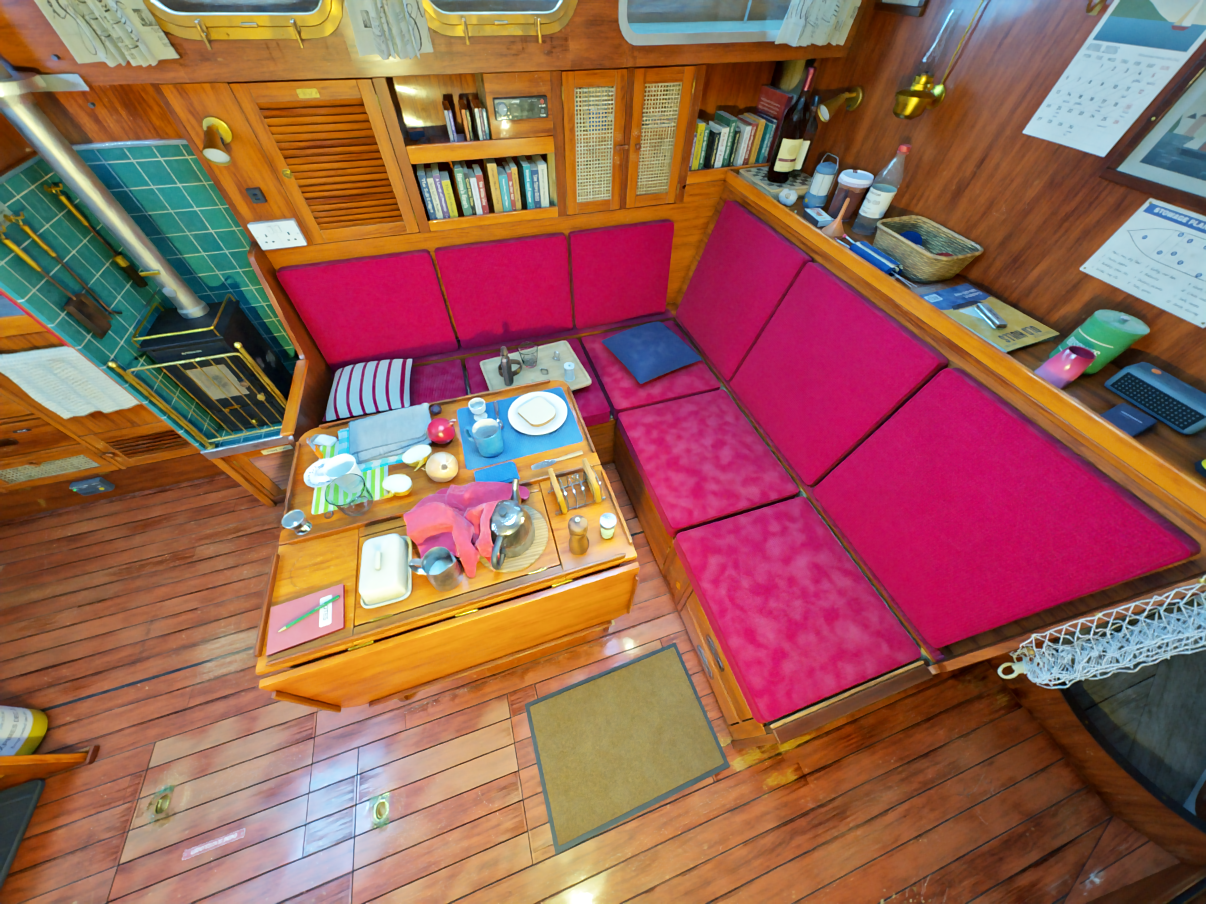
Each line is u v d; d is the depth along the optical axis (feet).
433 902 3.738
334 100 4.213
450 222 5.367
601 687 4.799
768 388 5.312
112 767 4.312
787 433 5.095
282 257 5.089
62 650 5.005
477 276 5.761
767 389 5.330
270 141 4.285
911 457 3.811
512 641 3.788
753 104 6.282
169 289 4.322
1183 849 3.764
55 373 4.618
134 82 3.488
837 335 4.412
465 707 4.684
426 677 3.793
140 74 3.466
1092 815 4.195
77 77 3.354
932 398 3.650
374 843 3.975
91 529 6.020
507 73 4.457
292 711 4.640
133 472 6.152
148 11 3.191
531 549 3.322
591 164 5.400
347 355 5.959
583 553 3.324
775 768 4.381
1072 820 4.168
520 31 3.953
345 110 4.298
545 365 5.959
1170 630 2.499
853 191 4.948
